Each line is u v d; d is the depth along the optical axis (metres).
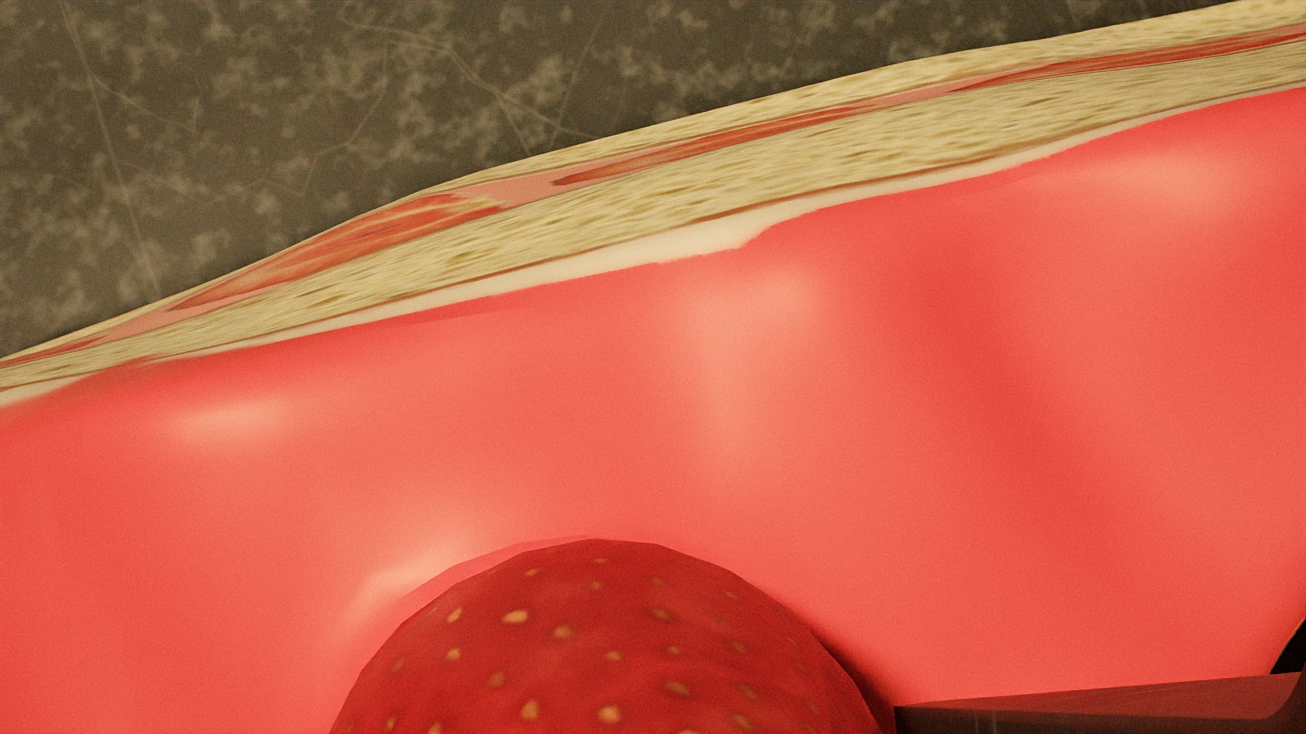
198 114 0.204
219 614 0.141
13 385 0.156
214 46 0.203
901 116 0.165
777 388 0.142
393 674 0.131
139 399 0.141
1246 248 0.145
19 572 0.145
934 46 0.206
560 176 0.185
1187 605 0.147
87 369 0.154
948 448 0.143
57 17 0.202
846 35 0.206
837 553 0.142
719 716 0.120
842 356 0.141
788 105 0.197
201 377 0.140
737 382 0.142
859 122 0.167
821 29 0.206
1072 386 0.147
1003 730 0.120
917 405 0.142
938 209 0.144
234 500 0.140
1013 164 0.146
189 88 0.204
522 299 0.142
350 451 0.140
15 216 0.204
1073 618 0.145
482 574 0.135
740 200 0.150
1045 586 0.144
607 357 0.142
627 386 0.142
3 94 0.203
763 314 0.142
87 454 0.142
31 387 0.152
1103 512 0.146
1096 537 0.146
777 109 0.196
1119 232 0.145
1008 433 0.144
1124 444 0.147
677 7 0.205
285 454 0.139
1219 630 0.147
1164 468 0.147
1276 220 0.144
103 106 0.203
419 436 0.140
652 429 0.142
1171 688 0.119
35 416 0.145
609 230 0.151
